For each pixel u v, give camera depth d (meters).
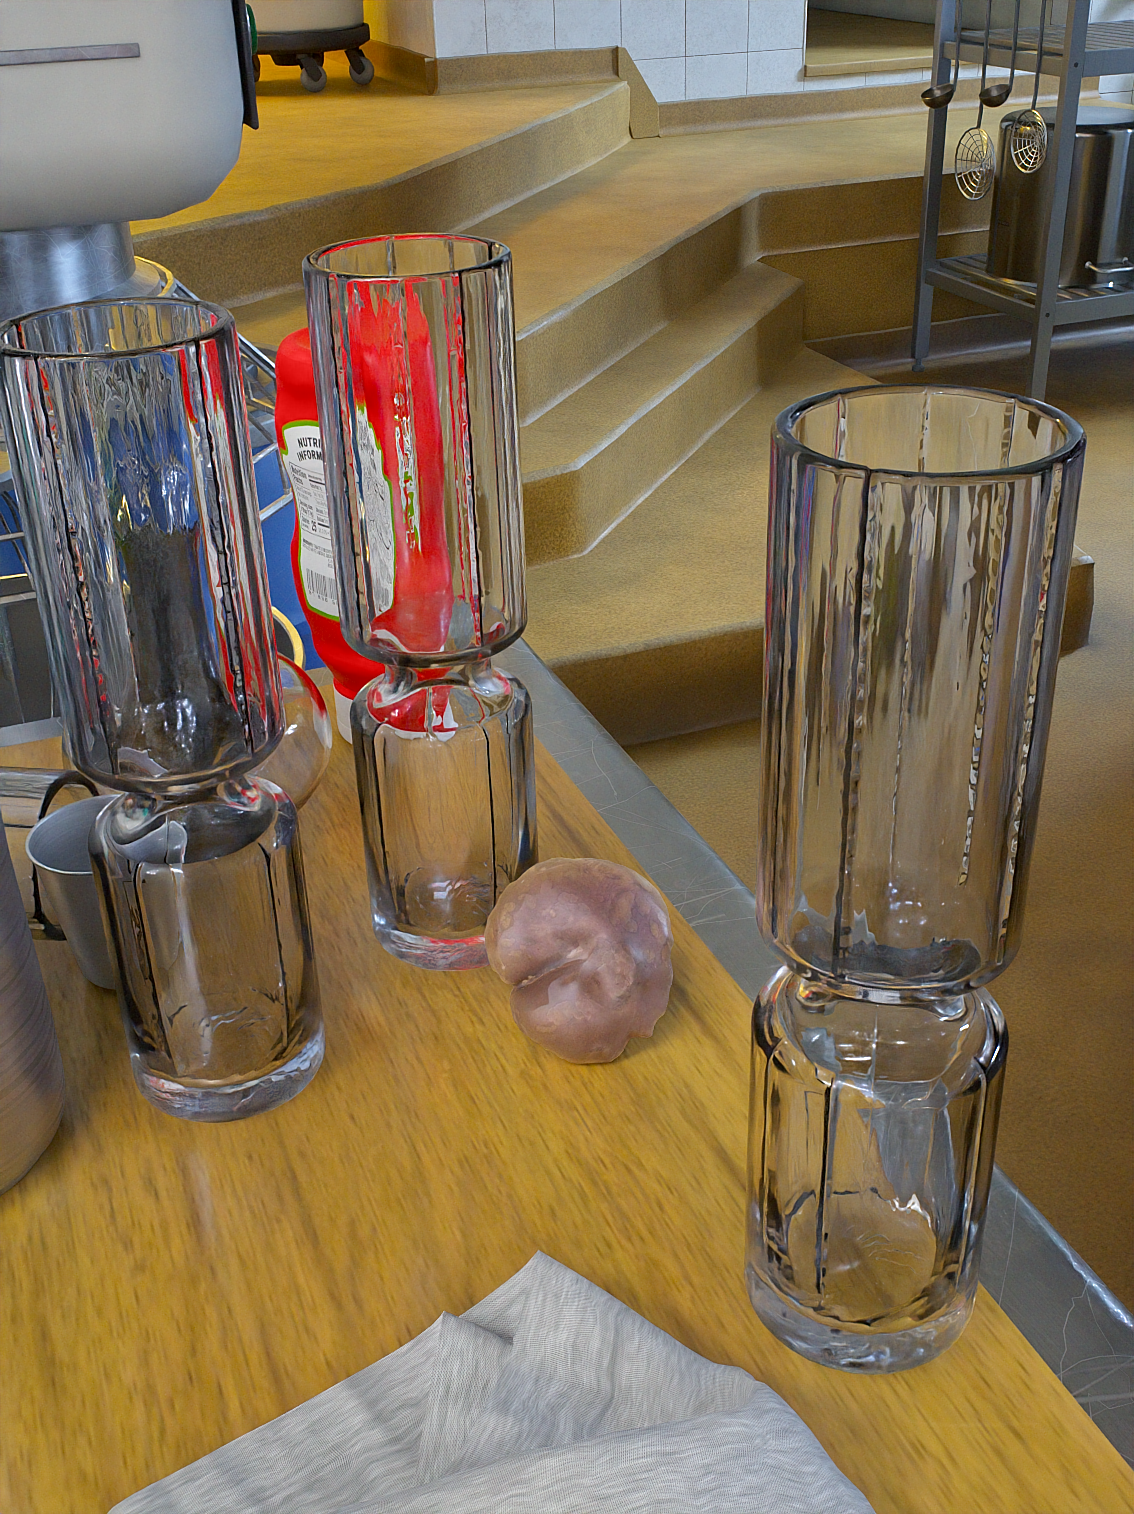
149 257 2.869
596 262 3.291
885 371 4.253
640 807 0.584
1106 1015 1.895
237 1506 0.333
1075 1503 0.333
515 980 0.457
